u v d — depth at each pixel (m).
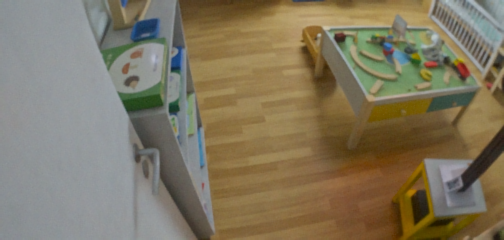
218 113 2.123
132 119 0.719
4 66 0.212
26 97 0.256
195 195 1.094
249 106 2.163
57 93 0.334
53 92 0.323
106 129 0.510
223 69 2.440
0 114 0.204
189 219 1.273
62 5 0.344
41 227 0.244
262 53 2.576
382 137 1.959
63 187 0.317
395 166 1.800
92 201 0.397
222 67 2.457
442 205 1.111
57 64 0.336
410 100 1.605
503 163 1.739
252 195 1.706
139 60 0.793
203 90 2.281
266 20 2.957
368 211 1.607
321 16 3.029
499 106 2.161
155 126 0.756
